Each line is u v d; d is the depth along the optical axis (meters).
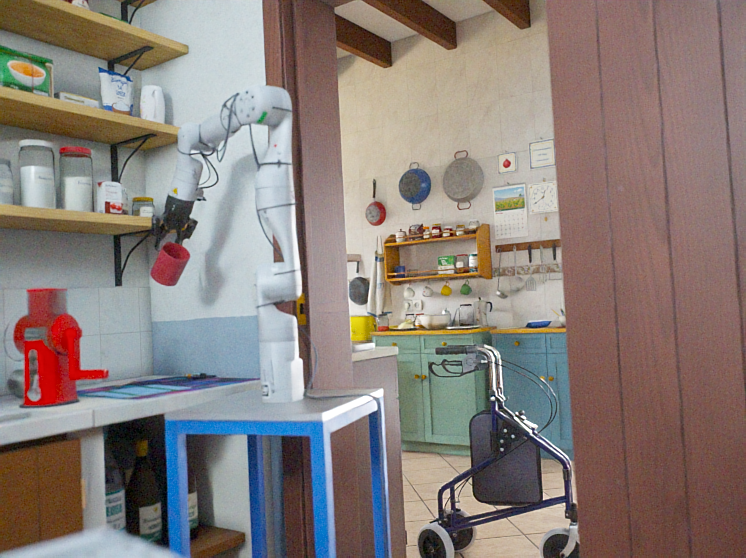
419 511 3.499
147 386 1.935
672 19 1.304
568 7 1.455
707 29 1.260
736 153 1.227
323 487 1.410
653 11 1.331
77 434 1.535
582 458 1.439
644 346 1.346
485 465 2.674
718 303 1.250
